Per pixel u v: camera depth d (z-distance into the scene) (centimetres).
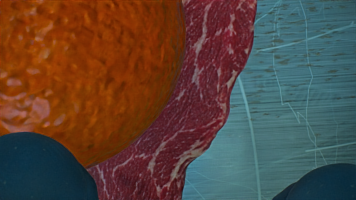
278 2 25.4
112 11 18.1
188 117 25.9
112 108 18.7
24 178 10.8
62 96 17.9
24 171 10.8
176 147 26.6
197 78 25.4
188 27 24.8
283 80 26.5
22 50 17.4
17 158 10.9
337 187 11.2
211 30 24.7
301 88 26.5
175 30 19.8
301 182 11.6
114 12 18.1
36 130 18.3
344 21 25.5
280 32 25.8
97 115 18.5
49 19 17.4
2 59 17.4
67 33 17.6
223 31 24.7
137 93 19.0
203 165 28.0
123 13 18.3
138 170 27.0
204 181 28.2
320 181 11.3
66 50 17.6
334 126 27.0
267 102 26.8
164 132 26.3
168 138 26.4
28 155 11.0
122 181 27.1
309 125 27.1
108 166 27.1
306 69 26.2
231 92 26.8
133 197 27.4
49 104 17.9
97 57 17.9
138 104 19.2
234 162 27.8
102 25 18.0
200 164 27.9
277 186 28.1
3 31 17.3
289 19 25.6
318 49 25.9
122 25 18.2
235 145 27.6
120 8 18.2
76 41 17.7
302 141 27.3
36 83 17.6
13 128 18.2
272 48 26.0
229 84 25.5
